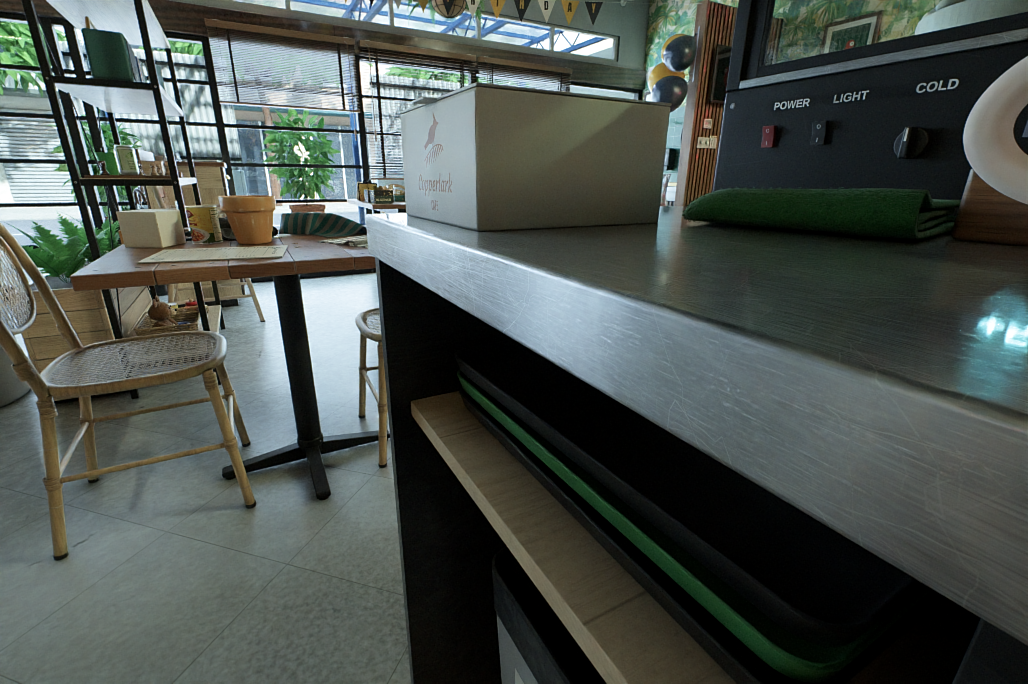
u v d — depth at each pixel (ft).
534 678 1.577
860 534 0.333
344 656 3.206
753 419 0.395
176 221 4.314
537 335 0.687
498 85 1.004
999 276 0.624
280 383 7.408
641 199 1.278
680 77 12.788
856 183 1.638
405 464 1.801
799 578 0.776
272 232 4.882
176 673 3.086
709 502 0.957
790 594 0.746
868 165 1.599
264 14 12.634
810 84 1.720
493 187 1.065
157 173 6.545
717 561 0.756
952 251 0.845
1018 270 0.668
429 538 1.959
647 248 0.846
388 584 3.776
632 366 0.517
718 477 1.038
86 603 3.583
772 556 0.821
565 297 0.610
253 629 3.391
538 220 1.144
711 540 0.856
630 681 0.772
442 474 1.897
